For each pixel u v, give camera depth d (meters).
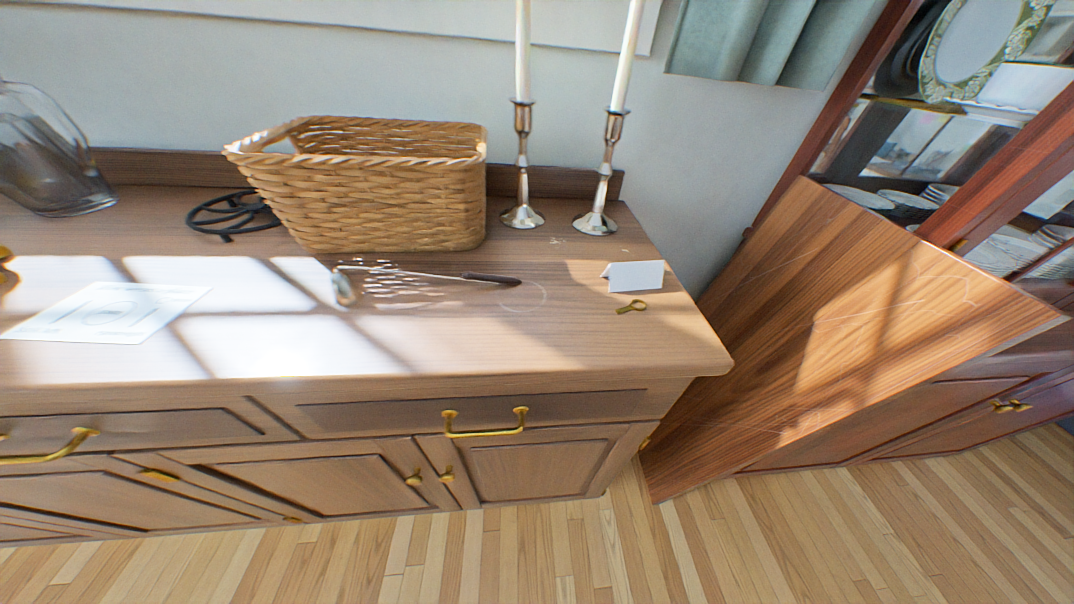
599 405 0.418
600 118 0.595
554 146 0.625
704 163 0.681
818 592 0.870
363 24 0.454
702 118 0.613
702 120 0.615
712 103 0.594
